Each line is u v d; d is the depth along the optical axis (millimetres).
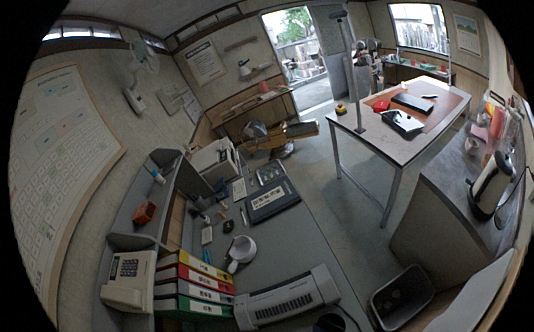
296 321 403
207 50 1924
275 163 1053
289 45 6366
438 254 440
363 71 2033
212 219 904
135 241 370
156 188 672
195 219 959
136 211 509
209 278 467
